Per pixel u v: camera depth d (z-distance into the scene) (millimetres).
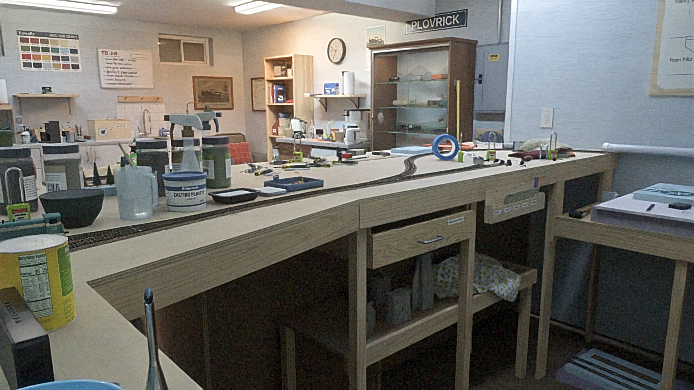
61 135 5496
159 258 853
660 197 2116
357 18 5302
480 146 2952
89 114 5857
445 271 2079
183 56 6657
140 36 6122
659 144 2475
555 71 2811
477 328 2919
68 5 4848
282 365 1805
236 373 1716
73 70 5678
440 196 1617
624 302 2697
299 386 1922
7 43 5235
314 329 1694
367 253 1458
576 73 2728
